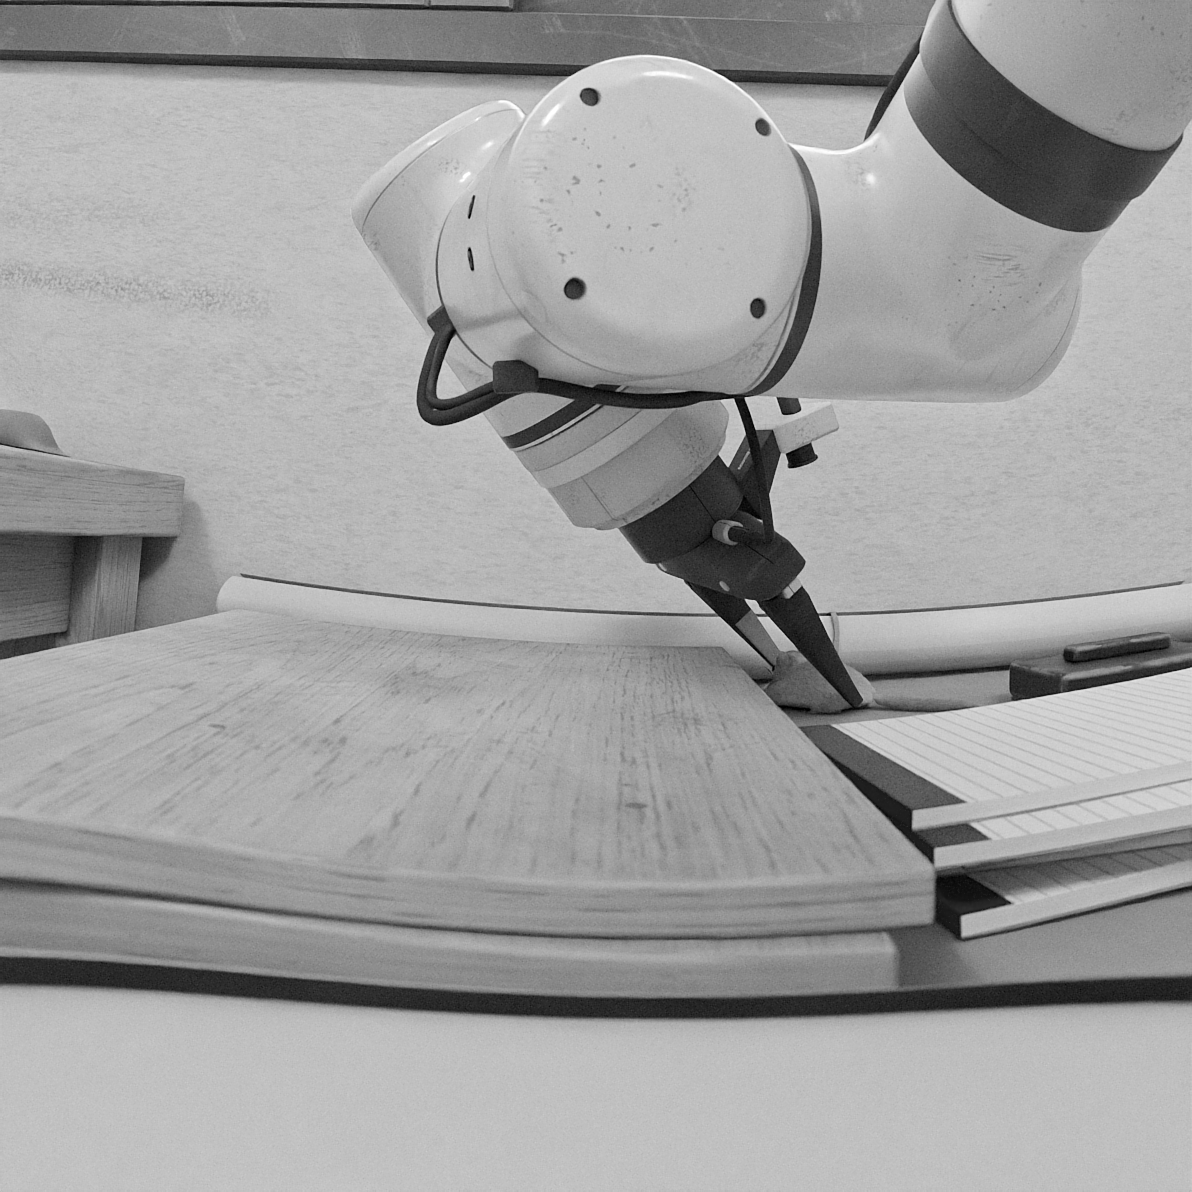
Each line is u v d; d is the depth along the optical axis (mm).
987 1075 80
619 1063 81
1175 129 297
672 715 280
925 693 458
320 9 777
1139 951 161
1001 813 193
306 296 696
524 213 272
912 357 349
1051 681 384
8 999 85
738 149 298
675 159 290
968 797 198
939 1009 100
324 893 135
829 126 753
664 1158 72
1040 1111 76
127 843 136
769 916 137
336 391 667
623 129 287
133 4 787
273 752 198
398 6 784
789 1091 78
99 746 177
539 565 620
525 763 214
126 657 274
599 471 414
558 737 245
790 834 163
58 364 668
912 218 339
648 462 413
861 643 507
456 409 342
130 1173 70
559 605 609
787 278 292
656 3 827
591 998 98
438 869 139
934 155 329
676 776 208
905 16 824
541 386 337
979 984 98
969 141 317
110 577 539
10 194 724
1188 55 274
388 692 287
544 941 133
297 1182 69
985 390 374
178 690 243
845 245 337
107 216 718
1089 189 302
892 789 210
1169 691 279
